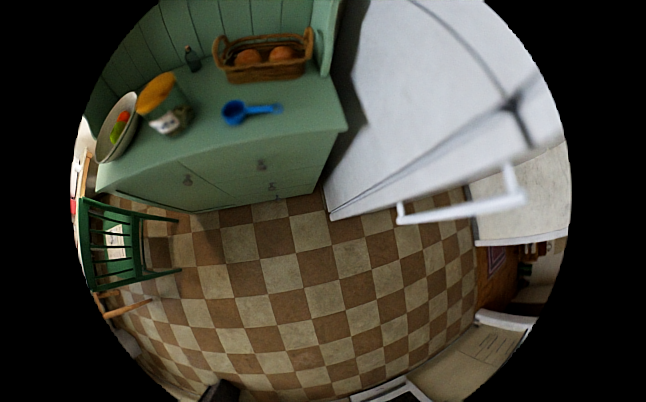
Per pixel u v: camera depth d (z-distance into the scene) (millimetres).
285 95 380
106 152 237
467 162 177
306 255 1091
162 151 303
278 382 798
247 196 843
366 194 552
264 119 357
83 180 282
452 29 113
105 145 233
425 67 195
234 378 738
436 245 1247
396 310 1078
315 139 435
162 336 697
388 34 237
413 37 186
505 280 1318
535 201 613
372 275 1120
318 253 1105
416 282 1151
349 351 955
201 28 271
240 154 415
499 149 124
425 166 264
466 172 183
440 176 233
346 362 925
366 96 400
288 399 742
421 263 1192
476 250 1311
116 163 264
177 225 984
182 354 696
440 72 173
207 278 944
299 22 370
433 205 1324
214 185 577
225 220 1058
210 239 1011
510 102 103
